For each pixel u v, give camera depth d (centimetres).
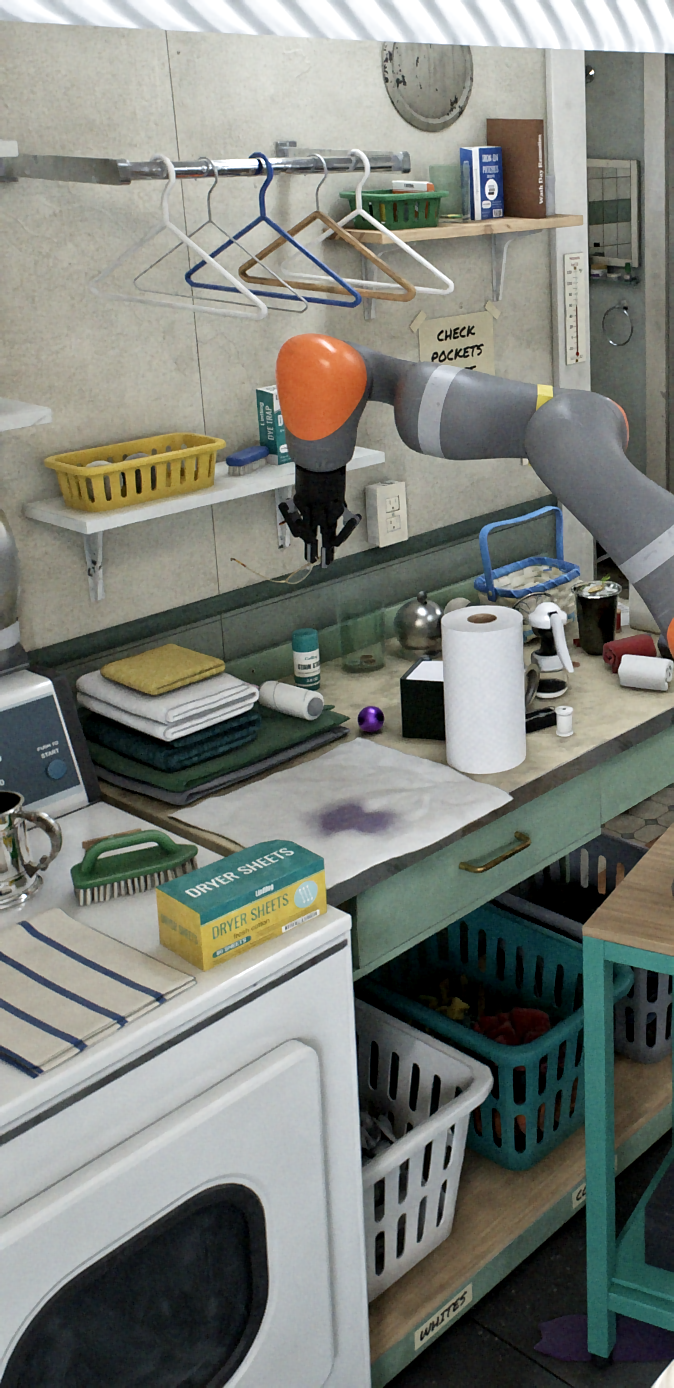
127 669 225.6
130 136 230.9
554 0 8.2
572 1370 236.4
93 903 192.0
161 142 235.2
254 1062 180.1
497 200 284.6
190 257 242.2
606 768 248.9
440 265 285.3
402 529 283.0
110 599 240.5
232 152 245.4
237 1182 177.5
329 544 233.4
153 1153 166.8
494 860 223.8
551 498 320.9
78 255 227.2
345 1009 191.2
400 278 218.9
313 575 271.6
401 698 241.7
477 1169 261.6
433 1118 232.7
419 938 219.1
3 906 191.1
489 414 214.9
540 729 246.3
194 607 252.7
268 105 249.5
